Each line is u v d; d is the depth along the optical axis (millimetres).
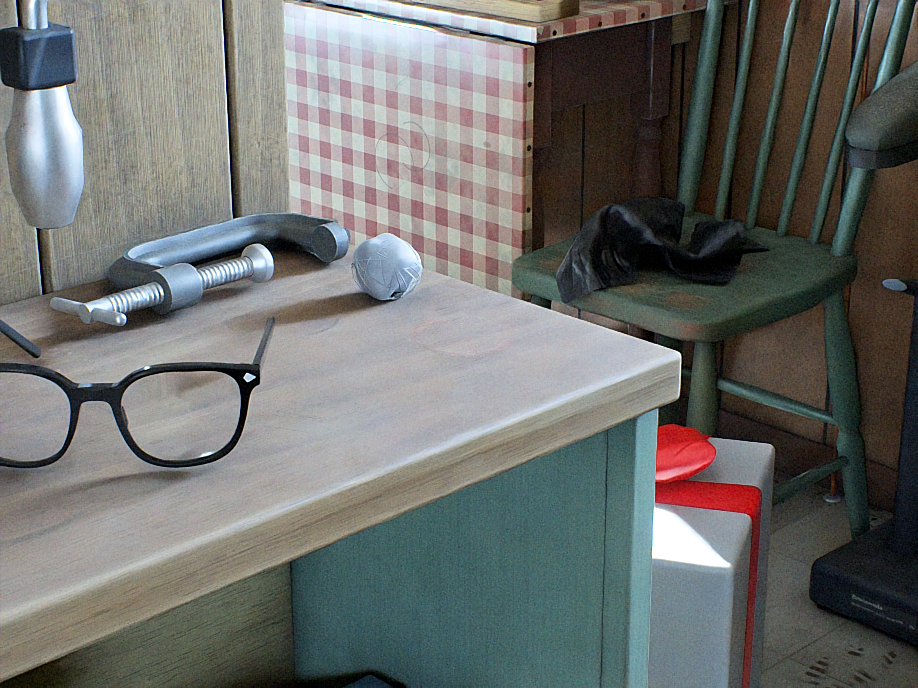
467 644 1086
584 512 983
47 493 775
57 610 691
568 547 999
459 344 941
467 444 832
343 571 1161
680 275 2324
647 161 2748
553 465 991
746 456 2083
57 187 938
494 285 2538
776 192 2721
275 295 1016
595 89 2624
